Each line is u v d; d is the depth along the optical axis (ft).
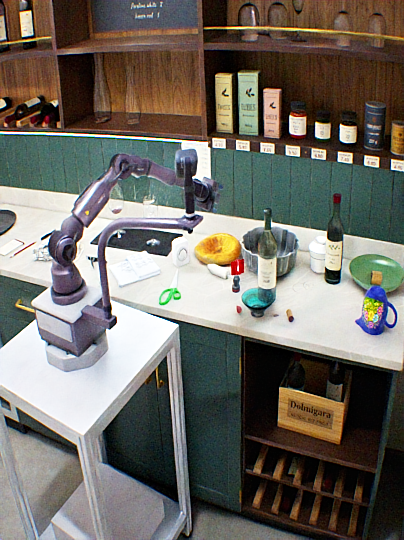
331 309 6.170
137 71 7.536
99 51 6.669
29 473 8.455
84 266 7.451
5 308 7.880
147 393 7.137
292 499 7.284
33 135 8.866
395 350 5.428
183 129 6.804
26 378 5.351
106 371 5.396
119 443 7.889
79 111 7.689
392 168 5.547
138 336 5.874
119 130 7.006
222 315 6.227
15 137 9.075
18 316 7.817
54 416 4.868
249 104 6.273
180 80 7.296
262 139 6.237
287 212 7.325
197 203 6.233
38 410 4.986
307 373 7.006
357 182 6.701
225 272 6.841
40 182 9.197
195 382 6.698
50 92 8.372
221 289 6.707
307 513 7.053
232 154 7.369
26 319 7.750
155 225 4.569
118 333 5.943
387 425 5.704
